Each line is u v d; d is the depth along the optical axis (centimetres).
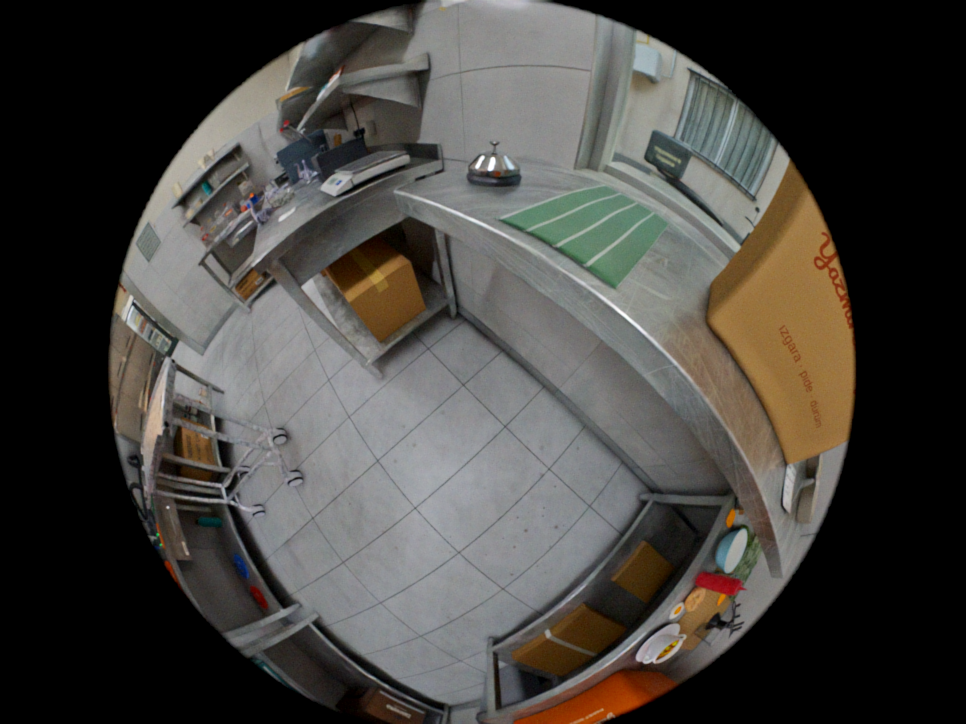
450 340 125.1
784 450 7.3
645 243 18.9
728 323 12.0
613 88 11.6
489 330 118.3
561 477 94.4
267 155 70.9
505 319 98.2
